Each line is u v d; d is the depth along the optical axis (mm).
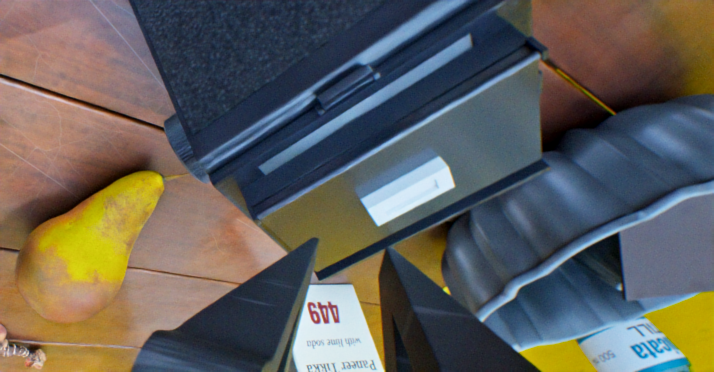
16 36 232
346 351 474
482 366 85
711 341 1004
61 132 282
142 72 261
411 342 101
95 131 286
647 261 365
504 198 381
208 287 462
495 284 382
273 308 103
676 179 306
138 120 290
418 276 113
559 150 369
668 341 482
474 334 93
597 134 344
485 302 389
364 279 516
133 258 398
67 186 318
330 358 464
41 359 485
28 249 306
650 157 322
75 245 299
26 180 306
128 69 258
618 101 364
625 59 329
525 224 361
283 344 101
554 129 375
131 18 236
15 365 512
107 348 524
